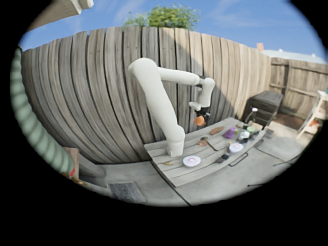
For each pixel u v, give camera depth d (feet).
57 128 1.381
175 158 1.707
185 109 2.860
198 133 2.717
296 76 3.635
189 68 2.590
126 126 2.283
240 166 1.817
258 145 2.606
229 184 0.984
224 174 1.625
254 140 1.818
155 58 2.195
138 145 2.565
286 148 1.506
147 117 2.457
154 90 1.261
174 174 1.142
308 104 2.512
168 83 2.463
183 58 2.459
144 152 2.738
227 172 1.696
